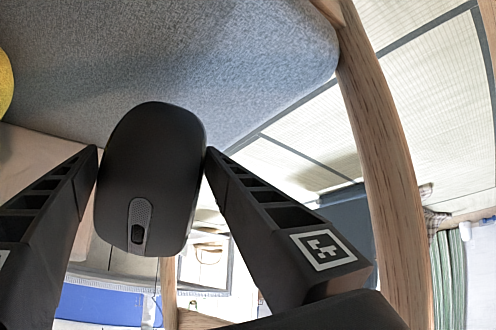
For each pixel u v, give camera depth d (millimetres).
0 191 169
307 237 69
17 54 112
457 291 2396
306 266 58
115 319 2238
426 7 396
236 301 3577
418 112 755
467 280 2411
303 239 68
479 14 359
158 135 113
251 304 3726
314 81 150
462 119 741
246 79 152
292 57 133
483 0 323
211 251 3345
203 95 168
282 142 1034
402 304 96
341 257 63
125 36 117
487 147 886
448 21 410
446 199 1640
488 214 2119
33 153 199
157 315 2552
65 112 182
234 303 3544
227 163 127
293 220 91
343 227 1258
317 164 1210
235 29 116
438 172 1196
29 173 192
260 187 100
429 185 1336
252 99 171
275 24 112
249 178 109
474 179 1245
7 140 184
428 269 98
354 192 1411
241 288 3706
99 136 223
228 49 129
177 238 133
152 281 2488
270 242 71
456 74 556
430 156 1037
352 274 59
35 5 84
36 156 200
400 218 106
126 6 98
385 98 124
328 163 1193
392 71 605
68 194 75
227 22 112
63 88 152
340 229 1269
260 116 190
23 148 193
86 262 2445
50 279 52
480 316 2083
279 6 104
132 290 1408
